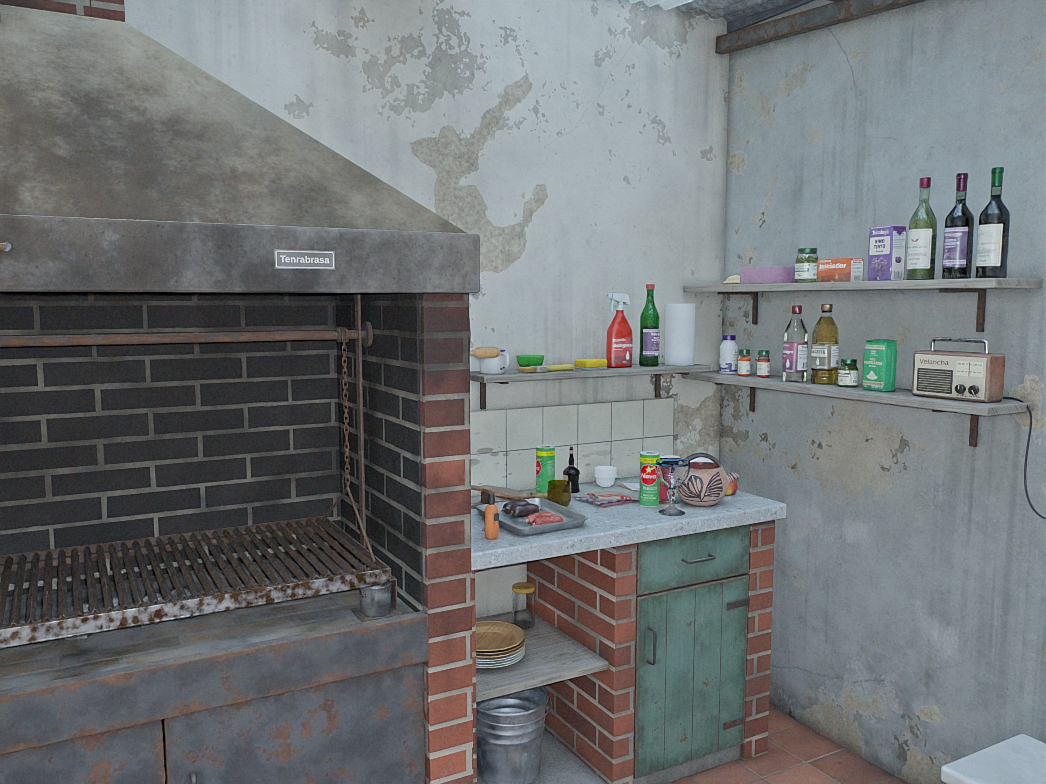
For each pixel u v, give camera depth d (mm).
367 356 2358
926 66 2593
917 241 2489
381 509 2326
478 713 2651
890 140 2718
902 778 2813
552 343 3078
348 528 2613
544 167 2990
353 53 2629
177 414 2415
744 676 2888
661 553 2658
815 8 2864
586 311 3135
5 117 1688
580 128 3045
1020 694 2443
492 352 2351
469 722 2164
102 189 1688
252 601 1942
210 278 1740
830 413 2992
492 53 2852
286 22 2524
